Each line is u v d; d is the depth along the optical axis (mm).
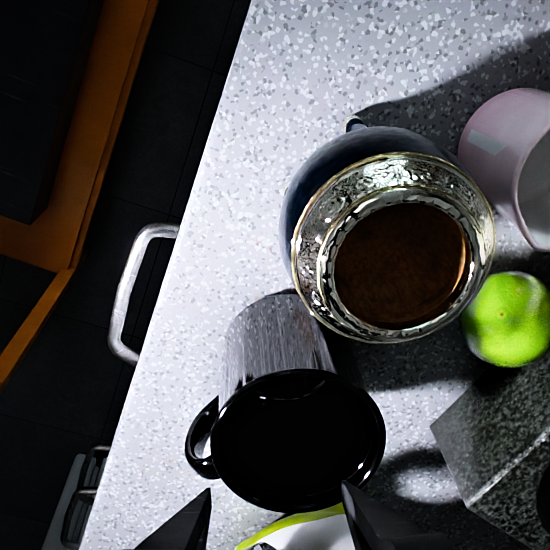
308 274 250
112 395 1473
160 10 1140
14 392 1458
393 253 323
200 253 370
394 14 321
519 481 351
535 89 329
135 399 410
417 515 462
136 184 1270
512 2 321
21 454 1531
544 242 295
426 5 320
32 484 1570
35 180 1007
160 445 426
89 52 1021
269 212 361
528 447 345
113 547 462
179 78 1190
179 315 386
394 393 417
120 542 460
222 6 1142
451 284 279
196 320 388
